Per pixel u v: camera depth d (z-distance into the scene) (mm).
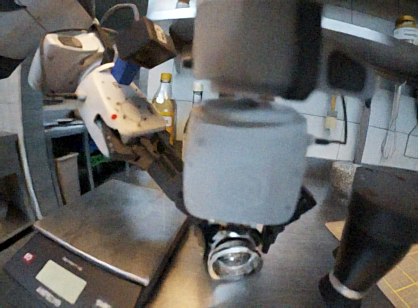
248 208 139
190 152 127
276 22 71
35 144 869
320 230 279
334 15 423
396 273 157
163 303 140
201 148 124
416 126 421
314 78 81
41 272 115
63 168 1207
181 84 561
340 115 499
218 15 77
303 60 78
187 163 132
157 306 135
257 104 134
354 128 498
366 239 97
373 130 486
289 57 80
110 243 163
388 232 82
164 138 224
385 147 489
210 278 181
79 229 170
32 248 134
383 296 133
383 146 462
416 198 95
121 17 2019
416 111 434
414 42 299
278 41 76
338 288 117
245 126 112
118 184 304
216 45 84
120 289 124
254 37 75
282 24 72
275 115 100
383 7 375
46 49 113
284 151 116
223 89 106
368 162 513
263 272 193
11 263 111
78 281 120
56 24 132
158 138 219
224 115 104
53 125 1273
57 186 1104
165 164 191
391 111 458
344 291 112
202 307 142
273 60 80
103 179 2214
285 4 67
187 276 180
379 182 131
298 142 114
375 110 469
